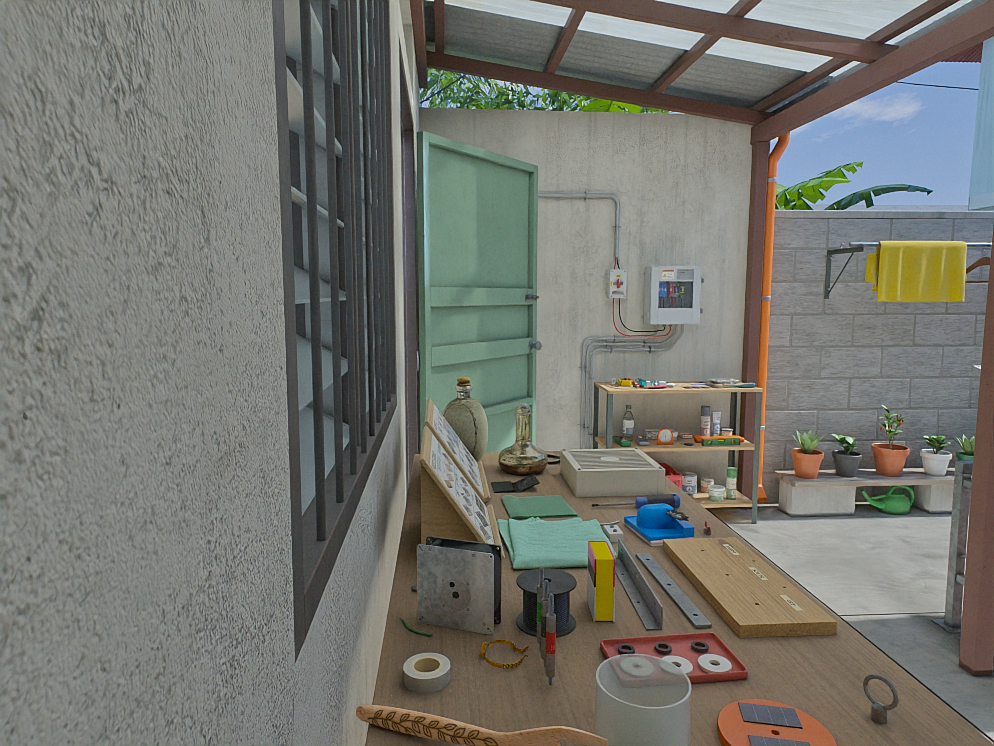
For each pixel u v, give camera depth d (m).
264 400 0.436
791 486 3.991
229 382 0.365
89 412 0.221
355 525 0.883
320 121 0.792
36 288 0.193
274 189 0.467
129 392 0.249
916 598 2.955
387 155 1.602
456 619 0.973
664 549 1.269
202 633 0.323
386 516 1.368
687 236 4.011
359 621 0.921
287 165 0.508
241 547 0.385
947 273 3.844
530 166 3.654
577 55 3.609
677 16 2.765
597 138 3.899
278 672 0.470
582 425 4.064
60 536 0.205
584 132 3.888
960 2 2.595
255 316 0.416
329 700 0.679
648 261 4.006
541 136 3.868
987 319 2.281
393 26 1.717
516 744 0.690
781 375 4.162
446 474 1.276
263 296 0.435
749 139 3.980
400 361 1.865
